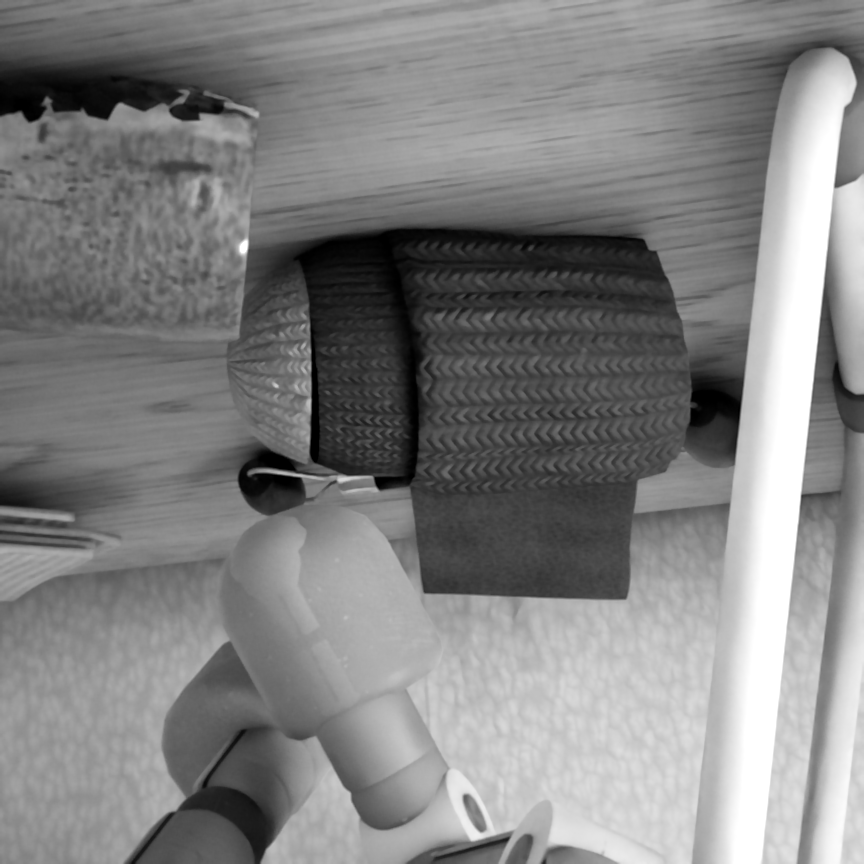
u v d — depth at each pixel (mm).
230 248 338
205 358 500
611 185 415
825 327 508
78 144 337
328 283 416
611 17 347
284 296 416
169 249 337
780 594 324
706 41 358
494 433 419
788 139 333
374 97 370
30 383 509
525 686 685
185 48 348
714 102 382
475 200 418
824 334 514
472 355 410
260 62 354
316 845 684
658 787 669
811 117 333
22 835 703
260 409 422
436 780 257
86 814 701
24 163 336
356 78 363
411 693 691
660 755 672
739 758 320
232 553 260
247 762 277
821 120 333
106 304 343
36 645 719
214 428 555
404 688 259
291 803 280
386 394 413
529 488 442
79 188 336
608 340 417
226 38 345
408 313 411
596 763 675
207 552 688
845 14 352
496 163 401
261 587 255
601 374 419
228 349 430
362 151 392
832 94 337
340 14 340
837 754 537
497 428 419
